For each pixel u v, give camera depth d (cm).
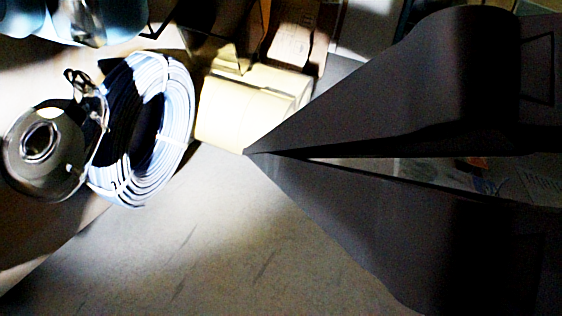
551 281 5.1
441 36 6.0
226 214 49.5
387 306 40.8
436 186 9.5
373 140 7.9
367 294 41.9
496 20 5.6
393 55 7.5
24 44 24.2
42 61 26.5
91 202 38.5
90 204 38.5
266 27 73.0
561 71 5.4
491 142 9.1
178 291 37.0
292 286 41.0
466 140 9.3
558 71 5.4
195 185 53.6
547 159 96.6
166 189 51.3
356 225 7.8
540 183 80.1
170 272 38.9
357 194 7.9
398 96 7.3
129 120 34.0
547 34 5.6
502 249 5.6
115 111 32.4
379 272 7.1
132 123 34.3
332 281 42.8
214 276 39.9
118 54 35.5
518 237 5.6
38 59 26.0
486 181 59.6
